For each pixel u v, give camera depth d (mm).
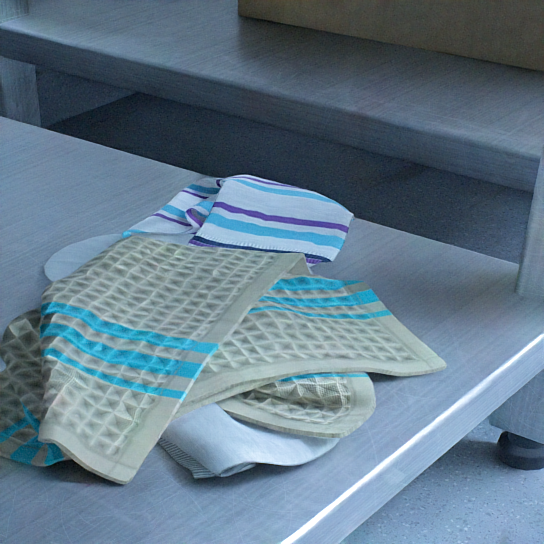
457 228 1090
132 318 634
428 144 842
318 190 1153
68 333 606
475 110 866
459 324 682
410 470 598
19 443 577
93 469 554
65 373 584
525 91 900
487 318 688
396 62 950
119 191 823
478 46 949
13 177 839
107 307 637
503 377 647
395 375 631
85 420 569
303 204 768
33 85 1077
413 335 666
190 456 571
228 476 563
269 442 571
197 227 764
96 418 575
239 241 754
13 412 595
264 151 1229
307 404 605
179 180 839
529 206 1131
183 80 934
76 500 547
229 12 1053
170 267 687
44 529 530
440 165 846
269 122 910
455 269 737
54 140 895
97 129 1271
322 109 876
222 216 768
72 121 1289
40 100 1259
